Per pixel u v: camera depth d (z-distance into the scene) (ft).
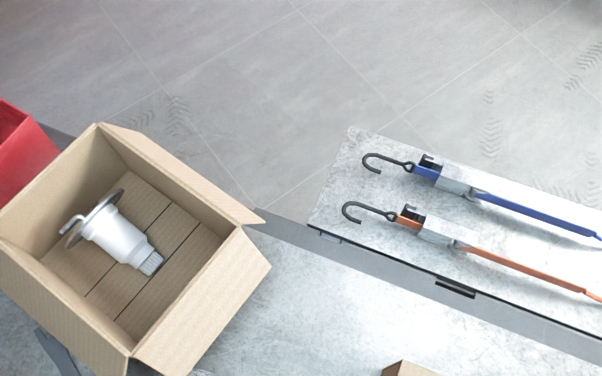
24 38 6.128
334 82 5.862
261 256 2.226
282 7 6.326
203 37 6.133
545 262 2.528
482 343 2.365
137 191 2.656
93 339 1.954
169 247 2.530
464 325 2.399
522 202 2.665
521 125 5.624
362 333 2.384
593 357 2.344
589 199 5.258
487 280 2.488
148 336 1.901
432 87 5.832
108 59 5.998
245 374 2.310
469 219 2.623
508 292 2.464
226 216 2.101
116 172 2.620
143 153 2.217
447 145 5.521
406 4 6.346
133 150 2.228
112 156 2.511
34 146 2.569
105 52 6.041
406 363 1.863
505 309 2.435
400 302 2.444
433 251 2.550
